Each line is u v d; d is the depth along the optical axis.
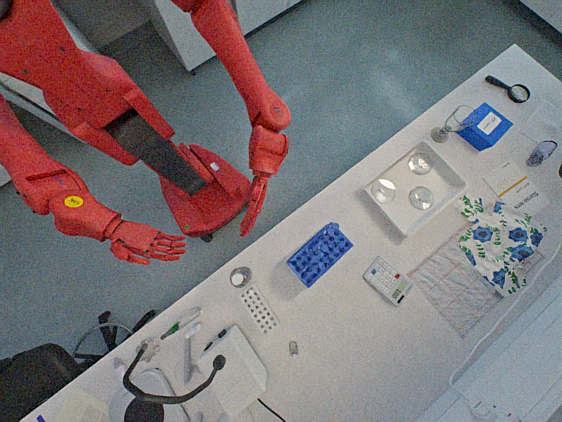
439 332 0.679
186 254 1.612
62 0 1.526
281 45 2.007
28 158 0.450
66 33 0.358
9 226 1.658
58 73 0.392
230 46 0.514
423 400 0.640
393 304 0.686
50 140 1.809
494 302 0.695
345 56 1.980
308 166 1.757
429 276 0.713
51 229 1.653
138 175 1.743
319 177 1.737
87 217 0.447
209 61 1.971
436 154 0.765
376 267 0.705
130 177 1.740
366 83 1.920
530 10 2.005
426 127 0.828
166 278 1.577
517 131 0.823
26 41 0.333
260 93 0.525
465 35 2.028
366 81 1.924
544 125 0.823
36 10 0.315
